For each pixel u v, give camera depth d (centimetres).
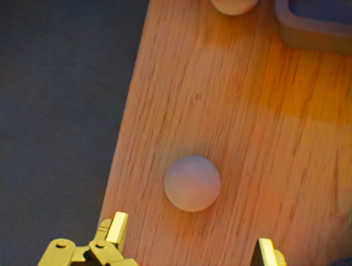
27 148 131.2
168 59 39.0
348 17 37.2
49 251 22.0
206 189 33.6
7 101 133.5
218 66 38.4
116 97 129.4
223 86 38.2
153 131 38.5
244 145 37.4
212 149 37.7
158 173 38.1
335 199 36.1
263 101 37.6
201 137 38.0
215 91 38.2
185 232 37.3
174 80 38.8
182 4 39.4
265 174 37.0
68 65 132.3
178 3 39.4
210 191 33.8
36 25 134.9
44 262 21.1
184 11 39.3
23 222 129.0
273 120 37.3
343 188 36.1
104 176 127.4
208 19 38.9
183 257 37.1
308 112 37.1
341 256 35.6
